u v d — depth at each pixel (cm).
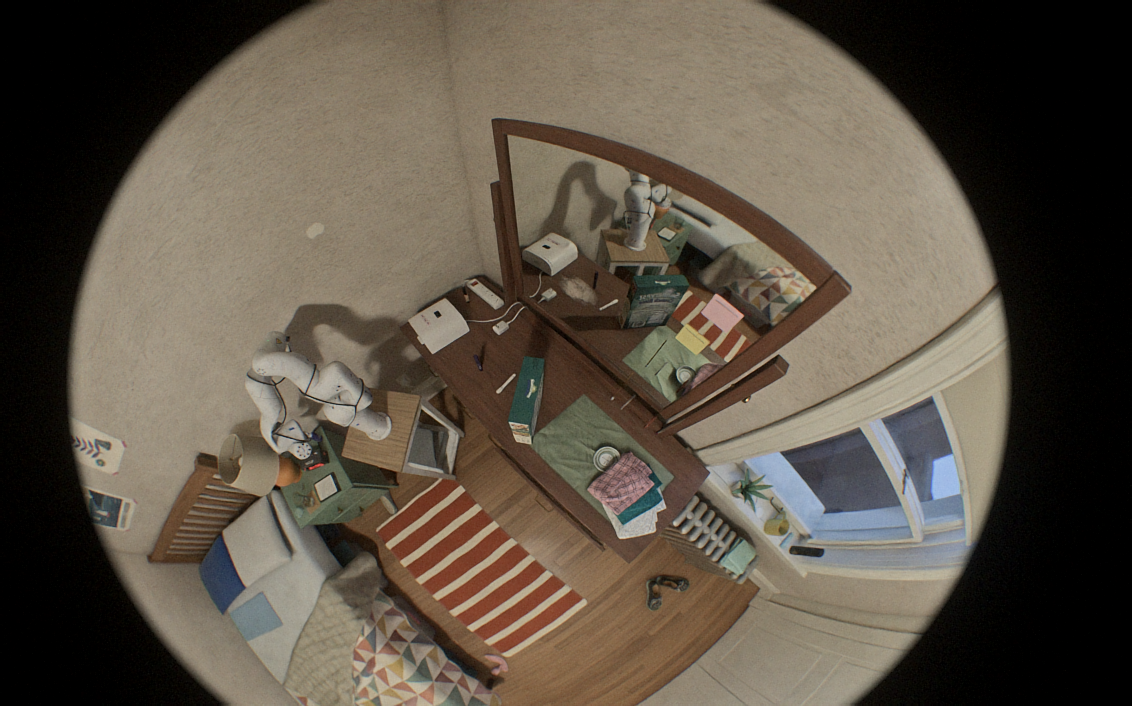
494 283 135.8
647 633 119.0
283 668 45.1
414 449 149.3
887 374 23.4
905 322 17.3
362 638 71.6
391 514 154.0
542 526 155.1
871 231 15.9
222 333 52.6
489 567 142.1
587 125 39.3
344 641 67.3
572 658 112.2
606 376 101.3
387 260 90.2
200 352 47.4
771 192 26.3
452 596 131.7
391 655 71.1
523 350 110.7
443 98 48.6
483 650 114.3
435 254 105.0
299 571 84.1
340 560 123.0
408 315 121.2
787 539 78.0
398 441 98.2
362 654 66.3
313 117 29.9
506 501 161.6
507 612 128.4
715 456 87.0
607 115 34.6
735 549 92.3
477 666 107.3
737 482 89.8
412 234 89.1
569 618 127.3
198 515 62.0
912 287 13.6
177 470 49.4
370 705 47.1
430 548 145.4
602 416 99.4
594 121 37.5
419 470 110.4
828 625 47.5
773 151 20.5
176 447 47.4
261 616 62.0
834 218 20.3
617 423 98.4
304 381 60.0
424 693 59.2
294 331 78.7
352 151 47.5
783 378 48.2
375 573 124.0
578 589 136.7
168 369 36.8
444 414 185.0
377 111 40.9
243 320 57.7
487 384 104.2
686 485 88.1
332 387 66.1
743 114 18.8
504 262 92.1
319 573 87.3
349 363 113.3
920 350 15.8
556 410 100.3
